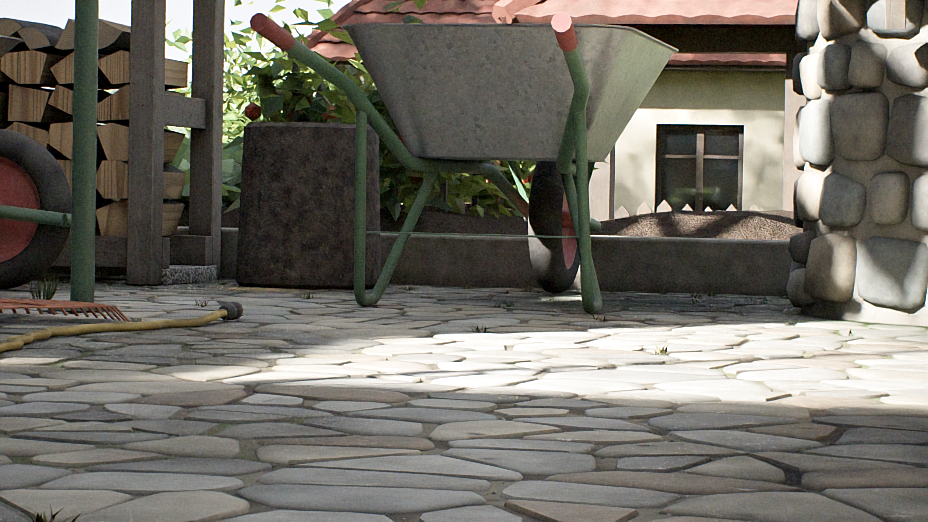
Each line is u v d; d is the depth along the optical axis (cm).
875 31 440.9
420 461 202.1
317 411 246.5
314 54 430.4
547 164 530.8
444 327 402.0
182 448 208.0
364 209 459.1
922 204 431.2
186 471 192.5
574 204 471.6
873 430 236.0
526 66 455.3
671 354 346.8
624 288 567.2
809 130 460.7
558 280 534.8
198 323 387.6
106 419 233.6
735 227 670.7
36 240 499.7
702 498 180.9
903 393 285.2
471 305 482.7
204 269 574.3
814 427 239.2
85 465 196.4
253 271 543.1
